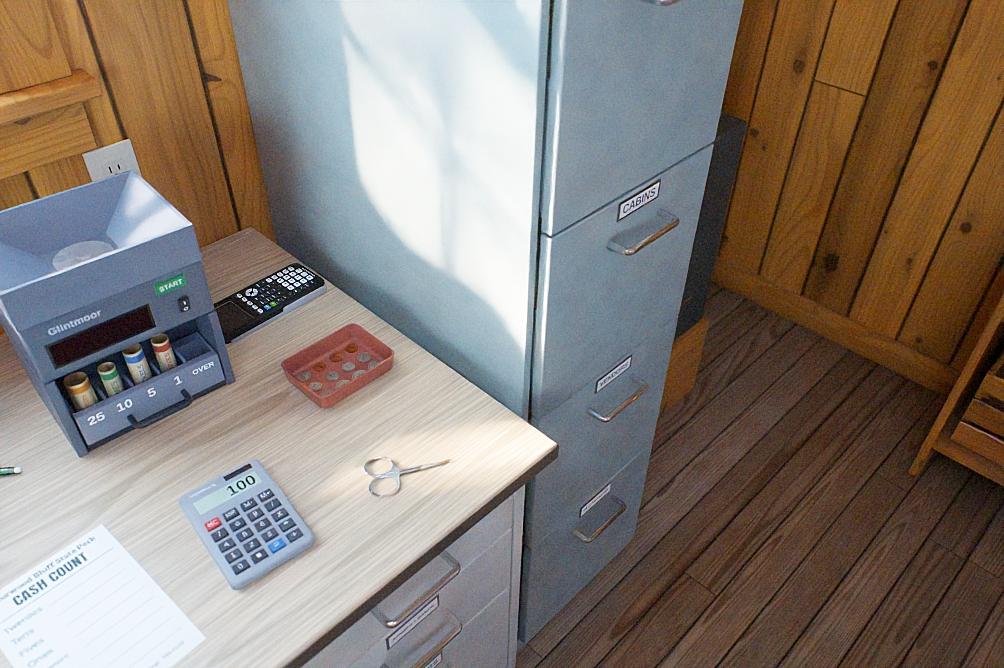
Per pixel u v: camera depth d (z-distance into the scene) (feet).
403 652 3.508
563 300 3.391
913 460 6.521
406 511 3.102
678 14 3.007
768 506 6.151
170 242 3.071
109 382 3.266
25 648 2.670
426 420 3.468
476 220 3.291
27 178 3.645
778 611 5.483
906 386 7.175
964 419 6.000
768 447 6.606
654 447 6.590
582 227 3.225
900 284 6.931
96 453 3.310
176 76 3.915
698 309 6.415
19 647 2.673
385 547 2.978
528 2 2.564
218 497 3.069
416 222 3.618
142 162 3.994
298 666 2.701
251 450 3.329
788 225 7.437
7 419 3.450
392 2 3.036
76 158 3.757
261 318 3.907
